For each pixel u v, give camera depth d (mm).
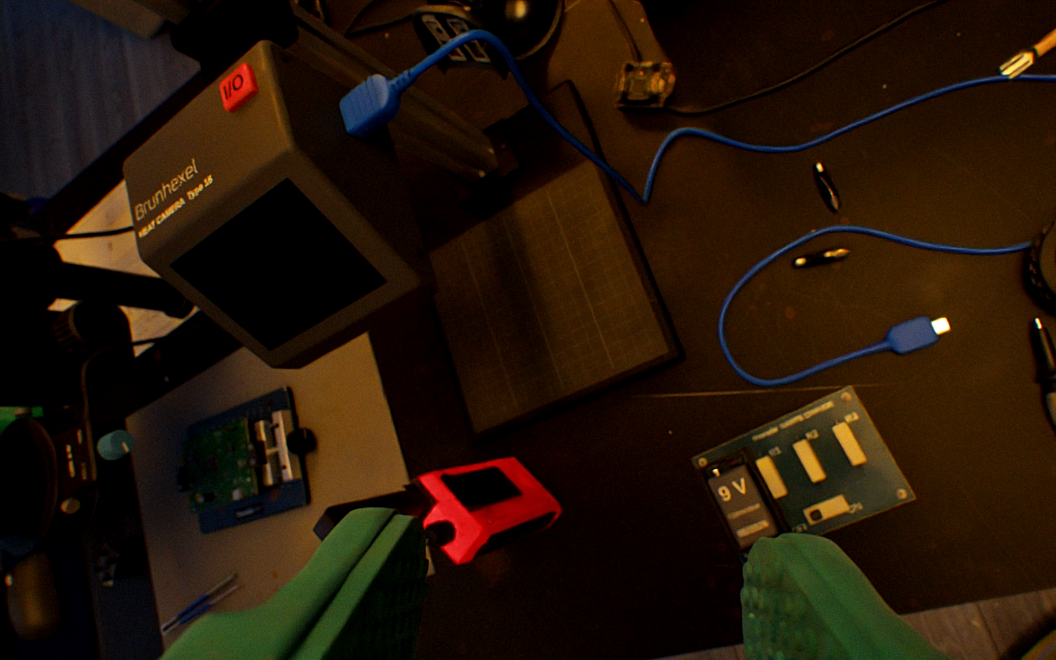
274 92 214
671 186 428
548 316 448
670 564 409
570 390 436
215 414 608
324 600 67
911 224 361
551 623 443
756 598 92
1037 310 332
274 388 584
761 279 397
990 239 343
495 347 466
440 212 499
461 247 486
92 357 424
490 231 476
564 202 449
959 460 342
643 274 419
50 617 700
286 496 556
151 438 663
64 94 2241
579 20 470
